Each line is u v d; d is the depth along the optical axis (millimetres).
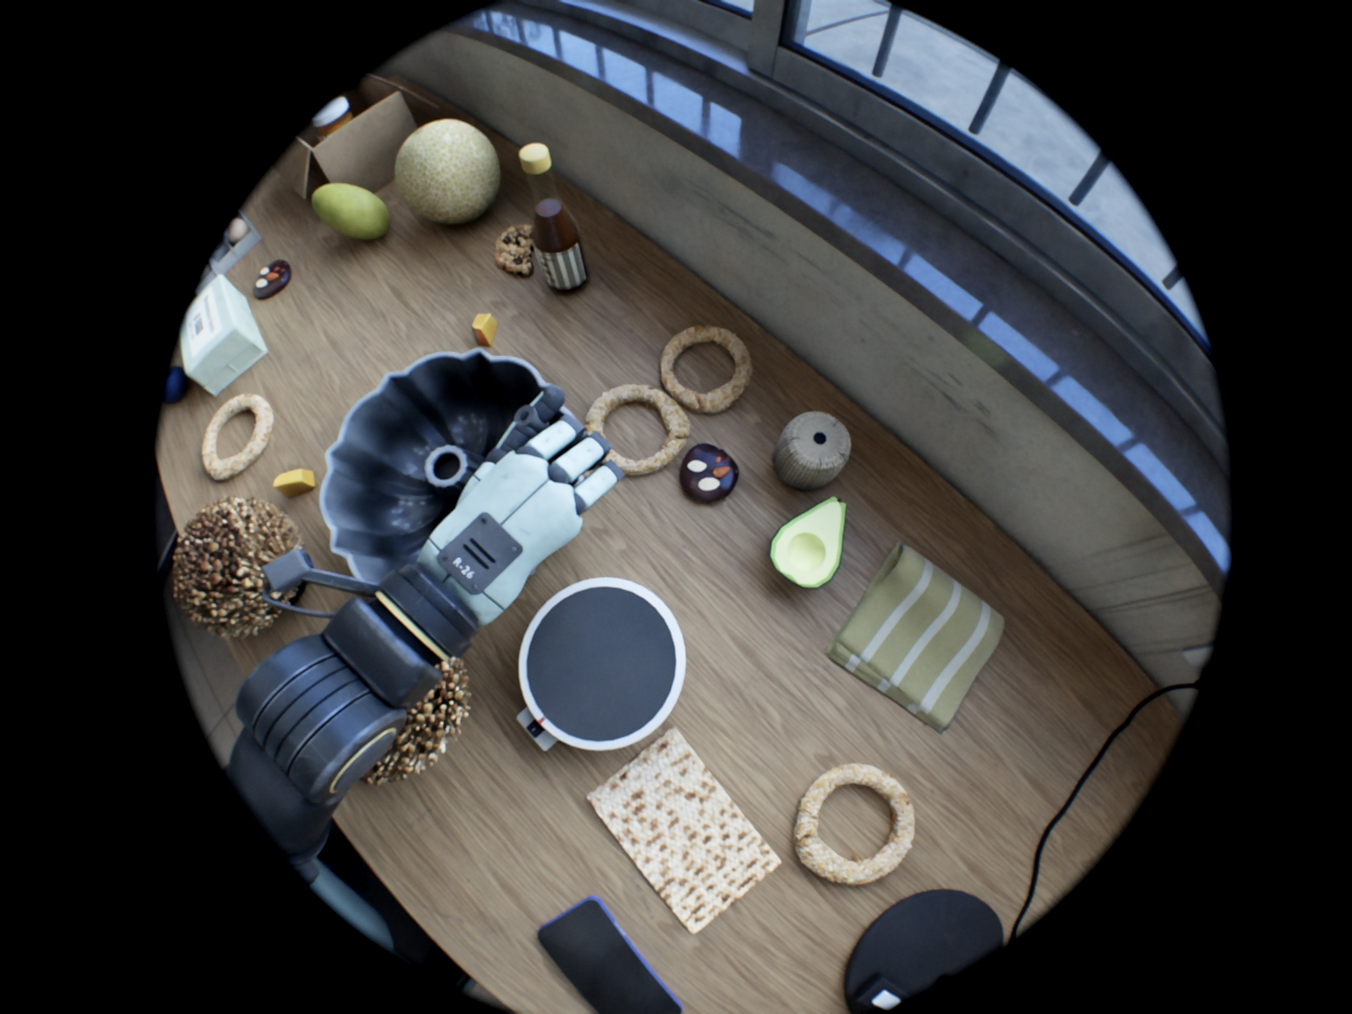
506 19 529
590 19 510
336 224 581
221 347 521
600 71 474
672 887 413
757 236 515
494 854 418
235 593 396
